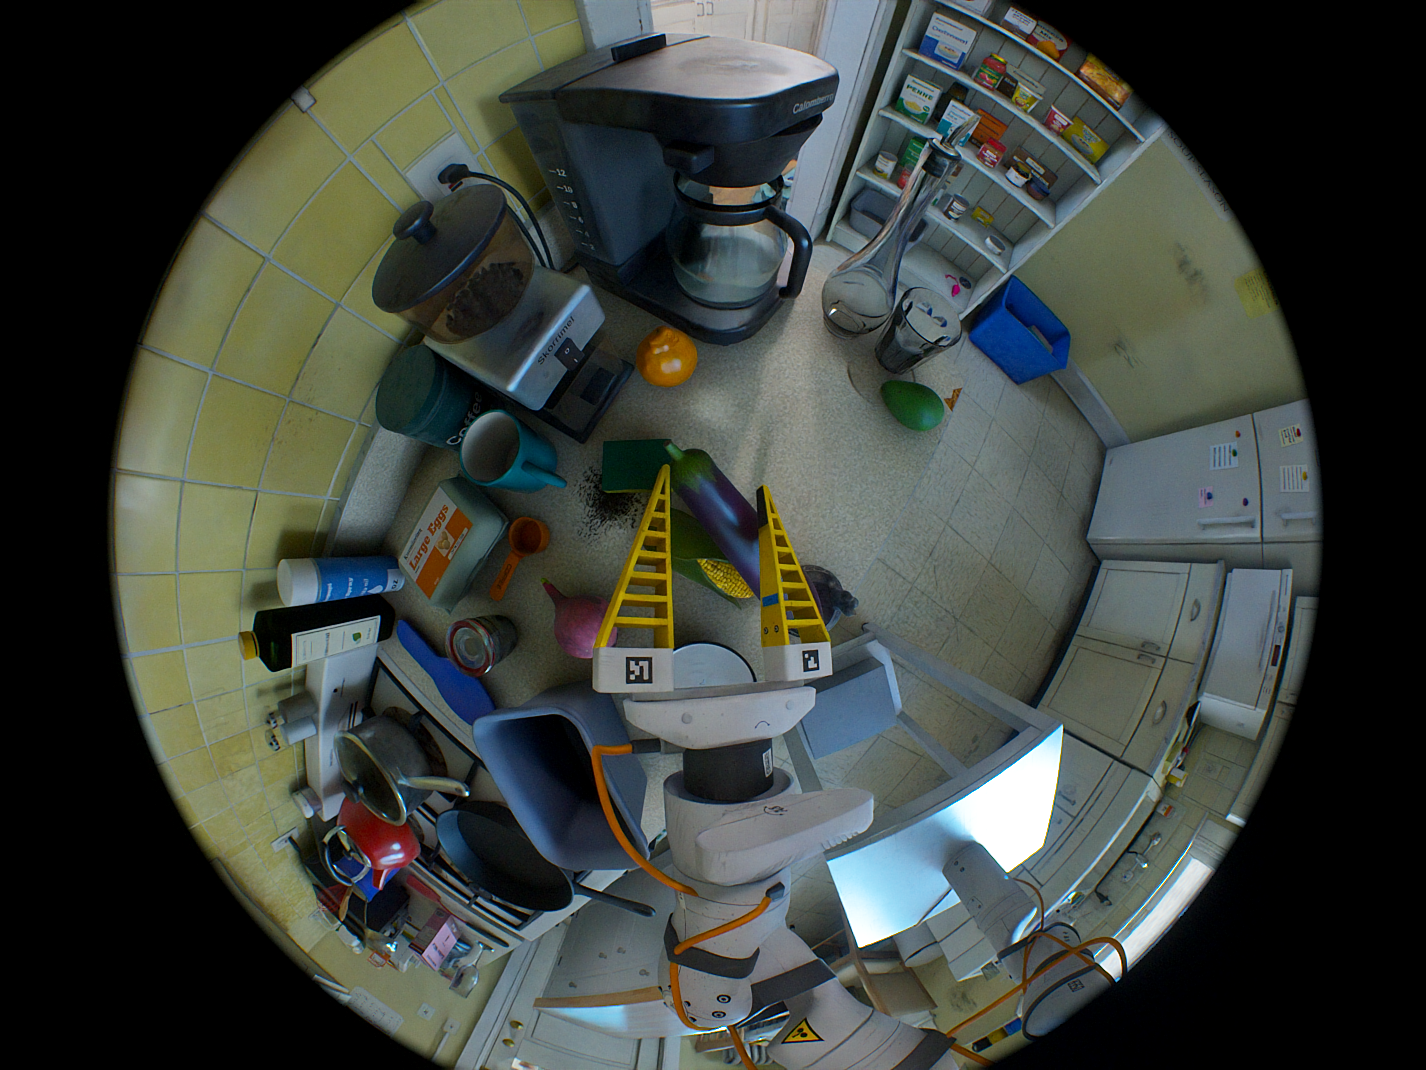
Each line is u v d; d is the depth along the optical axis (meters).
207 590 0.109
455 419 0.315
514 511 0.410
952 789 0.400
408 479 0.404
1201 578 0.529
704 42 0.106
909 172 0.793
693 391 0.414
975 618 1.312
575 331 0.268
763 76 0.103
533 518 0.409
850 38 0.289
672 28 0.601
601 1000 0.402
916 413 0.365
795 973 0.099
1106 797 0.531
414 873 0.384
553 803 0.308
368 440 0.308
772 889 0.124
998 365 1.336
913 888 0.363
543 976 0.744
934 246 1.220
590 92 0.105
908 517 1.326
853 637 1.312
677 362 0.358
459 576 0.353
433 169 0.158
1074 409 1.345
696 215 0.248
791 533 0.409
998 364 1.331
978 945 0.459
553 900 0.348
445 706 0.401
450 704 0.392
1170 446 0.789
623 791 0.310
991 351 1.297
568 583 0.407
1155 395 0.806
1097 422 1.291
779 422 0.413
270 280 0.085
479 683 0.377
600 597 0.375
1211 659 0.364
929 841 0.367
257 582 0.195
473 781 0.416
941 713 1.299
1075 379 1.229
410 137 0.106
